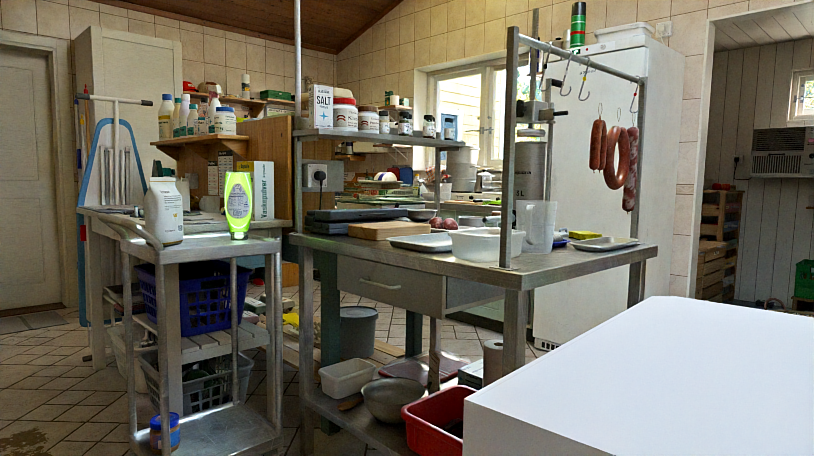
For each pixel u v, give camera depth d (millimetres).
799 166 4129
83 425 2156
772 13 2789
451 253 1394
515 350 1161
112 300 2625
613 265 1427
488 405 596
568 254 1411
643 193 2751
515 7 3890
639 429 544
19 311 3872
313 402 1813
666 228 3042
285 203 2132
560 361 744
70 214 3969
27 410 2283
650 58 2663
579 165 2897
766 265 4476
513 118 1132
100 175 2758
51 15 3787
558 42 3401
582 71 2850
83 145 3715
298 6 1737
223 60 4718
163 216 1542
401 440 1561
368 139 1886
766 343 843
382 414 1619
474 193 3929
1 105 3773
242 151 2341
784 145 4177
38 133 3945
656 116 2786
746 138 4528
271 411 2195
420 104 4807
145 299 2289
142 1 4147
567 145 2944
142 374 2437
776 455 496
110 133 2759
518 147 1805
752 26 3877
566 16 3591
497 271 1154
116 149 2767
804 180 4246
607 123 2764
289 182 2111
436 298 1314
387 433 1602
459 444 1326
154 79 3823
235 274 1930
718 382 675
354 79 5382
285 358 2381
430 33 4550
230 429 1792
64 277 4008
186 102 2642
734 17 2867
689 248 3097
